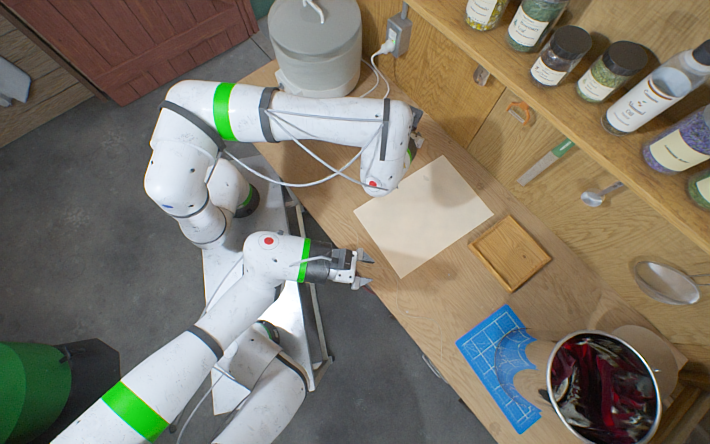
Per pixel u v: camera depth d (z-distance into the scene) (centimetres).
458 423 165.4
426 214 109.1
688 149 50.1
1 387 114.0
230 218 102.6
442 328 97.6
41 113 217.8
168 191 58.2
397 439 163.2
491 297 100.5
